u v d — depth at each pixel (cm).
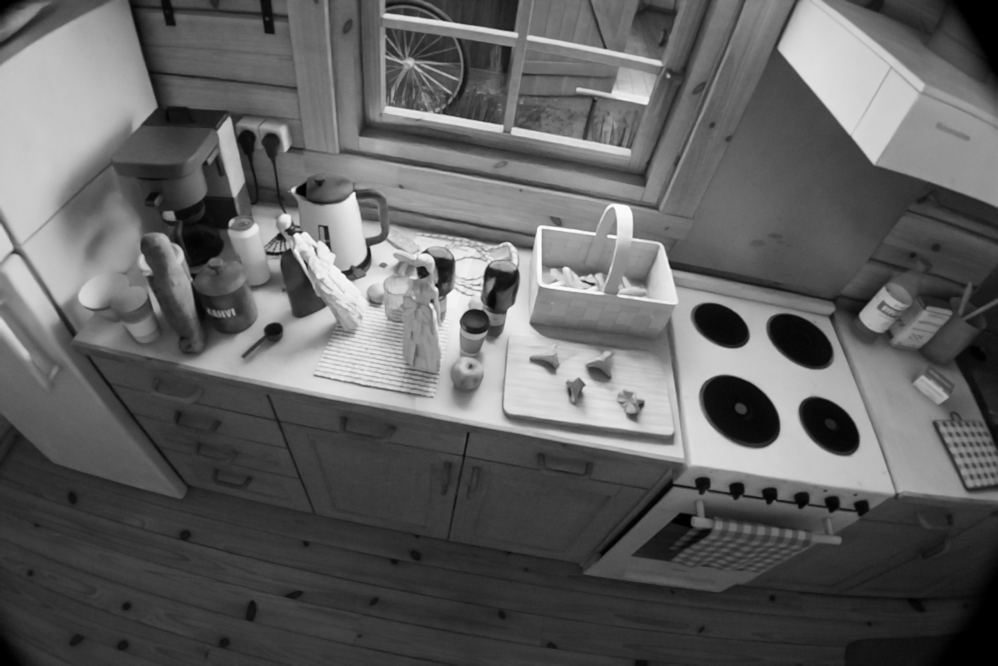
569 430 100.9
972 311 121.5
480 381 102.0
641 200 123.5
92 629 135.7
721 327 126.2
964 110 52.0
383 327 112.7
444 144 123.1
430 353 100.5
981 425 112.4
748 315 131.4
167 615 142.9
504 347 113.4
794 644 156.8
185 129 101.6
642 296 117.8
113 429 127.6
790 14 86.4
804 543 105.5
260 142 121.0
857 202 113.0
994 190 58.3
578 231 124.0
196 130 101.7
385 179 127.2
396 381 103.5
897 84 56.4
